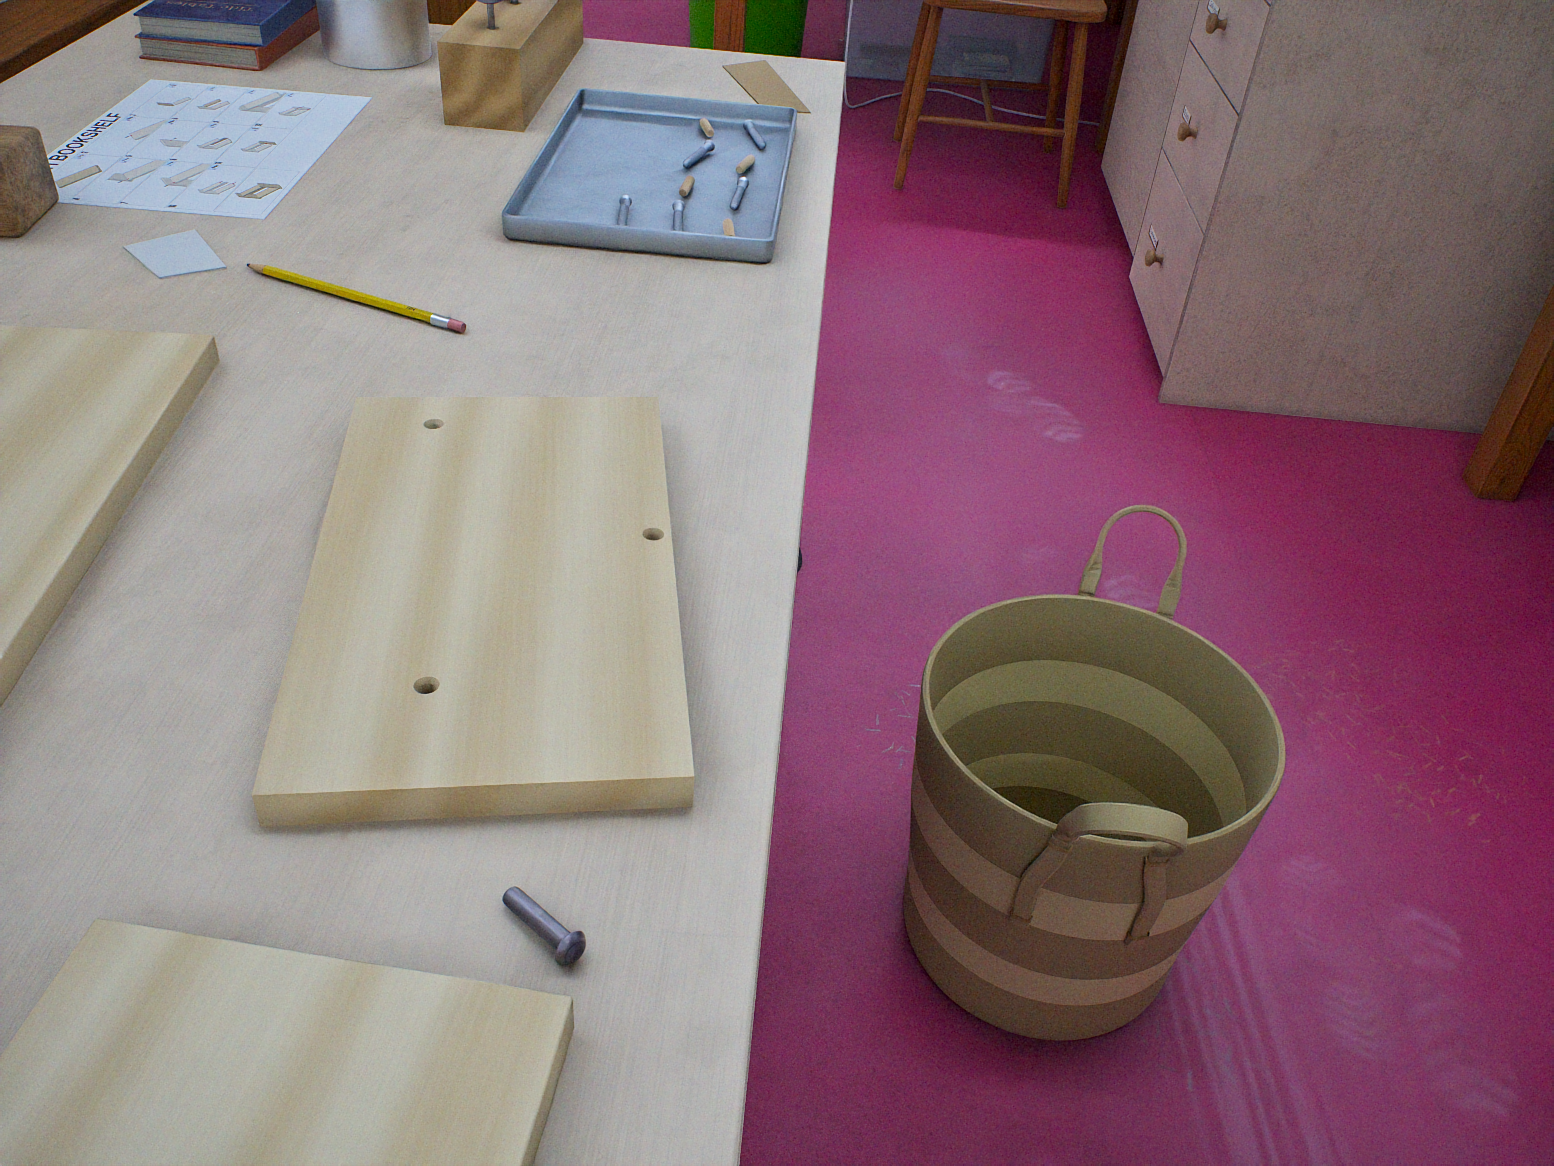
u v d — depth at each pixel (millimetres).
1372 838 1564
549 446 698
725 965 468
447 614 583
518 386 781
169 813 505
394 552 615
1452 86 2005
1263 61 2001
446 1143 390
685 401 781
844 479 2105
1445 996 1391
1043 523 2045
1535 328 2061
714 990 459
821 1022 1312
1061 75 3261
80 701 549
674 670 564
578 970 462
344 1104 398
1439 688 1795
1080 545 2005
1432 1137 1260
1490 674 1827
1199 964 1401
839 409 2281
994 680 1386
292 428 727
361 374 779
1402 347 2280
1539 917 1486
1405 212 2131
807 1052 1284
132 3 1378
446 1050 414
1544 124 2030
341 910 475
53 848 488
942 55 3857
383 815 507
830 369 2393
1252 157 2093
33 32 1240
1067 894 1137
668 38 3982
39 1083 396
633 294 889
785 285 917
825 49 4007
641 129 1139
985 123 3020
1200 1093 1279
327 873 488
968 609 1860
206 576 620
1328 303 2239
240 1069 404
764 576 650
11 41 1215
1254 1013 1357
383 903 479
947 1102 1253
